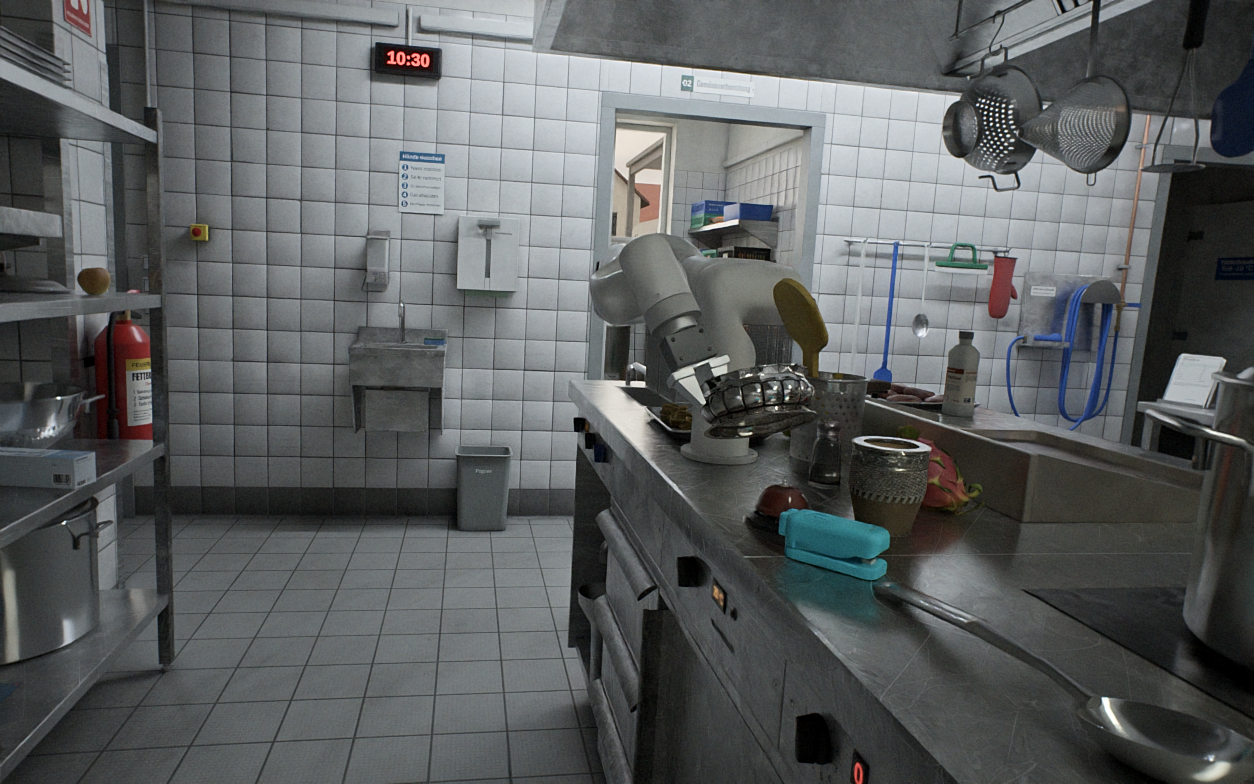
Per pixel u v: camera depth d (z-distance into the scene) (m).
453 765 1.934
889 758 0.515
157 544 2.242
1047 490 0.981
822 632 0.632
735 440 1.234
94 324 2.333
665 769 1.259
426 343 3.691
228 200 3.531
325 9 3.449
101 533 2.416
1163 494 1.011
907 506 0.882
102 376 2.271
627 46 2.595
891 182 4.050
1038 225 4.227
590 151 3.772
